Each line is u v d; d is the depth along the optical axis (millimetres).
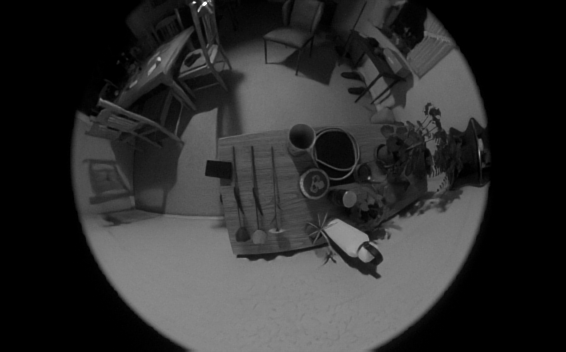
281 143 483
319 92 1372
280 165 469
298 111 1315
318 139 490
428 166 385
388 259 214
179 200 1106
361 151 492
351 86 1426
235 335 63
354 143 496
